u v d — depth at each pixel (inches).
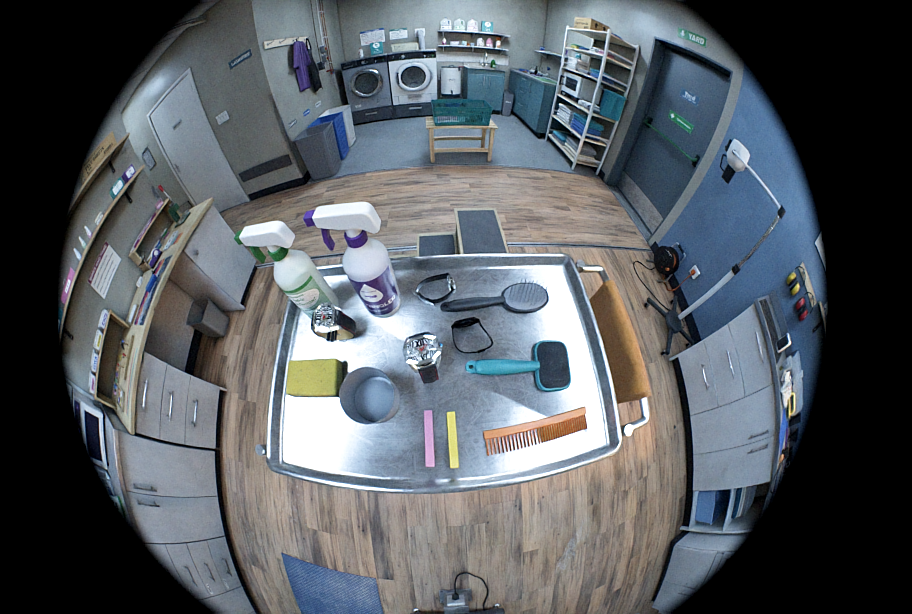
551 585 20.38
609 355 16.67
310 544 26.52
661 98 38.11
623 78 47.46
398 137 106.12
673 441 34.00
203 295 46.39
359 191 79.96
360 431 13.18
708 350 30.90
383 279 13.61
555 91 81.46
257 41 25.21
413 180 82.11
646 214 70.58
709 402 27.53
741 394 17.62
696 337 45.53
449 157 91.65
